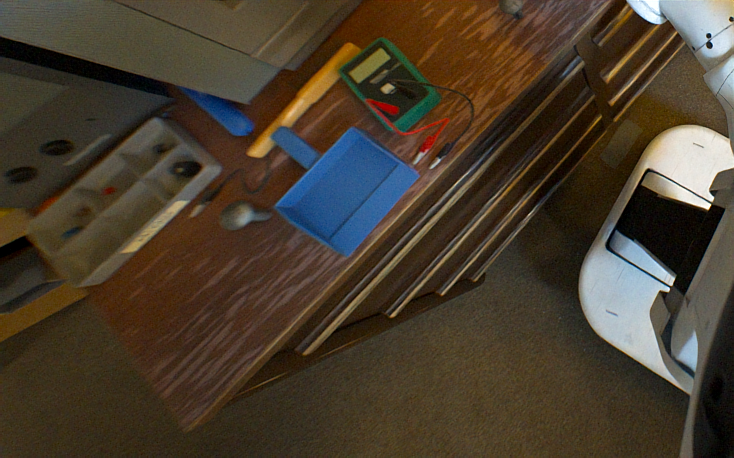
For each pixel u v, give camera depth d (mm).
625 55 846
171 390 410
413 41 531
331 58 518
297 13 461
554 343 1125
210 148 485
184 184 469
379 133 494
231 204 426
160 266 445
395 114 474
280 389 1082
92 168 466
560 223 1222
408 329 1130
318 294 439
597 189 1254
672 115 1330
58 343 1105
